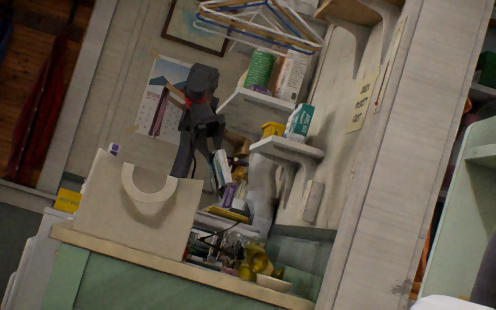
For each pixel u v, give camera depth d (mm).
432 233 3460
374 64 2917
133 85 5870
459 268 1387
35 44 5821
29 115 5667
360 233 2519
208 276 2625
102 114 5845
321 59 3931
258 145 3531
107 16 5851
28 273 3737
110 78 5858
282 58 4231
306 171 3338
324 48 3942
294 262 3189
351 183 2702
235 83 5933
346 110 3118
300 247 3168
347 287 2510
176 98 5890
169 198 2656
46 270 3744
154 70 5883
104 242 2601
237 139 5812
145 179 2642
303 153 3324
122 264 2618
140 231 2632
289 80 3935
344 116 3120
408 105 2545
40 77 5671
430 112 2550
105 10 5851
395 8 2819
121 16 5879
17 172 5614
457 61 2563
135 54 5879
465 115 3489
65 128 5800
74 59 5841
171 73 5893
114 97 5851
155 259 2612
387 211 2528
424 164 2543
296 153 3337
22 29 5816
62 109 5803
